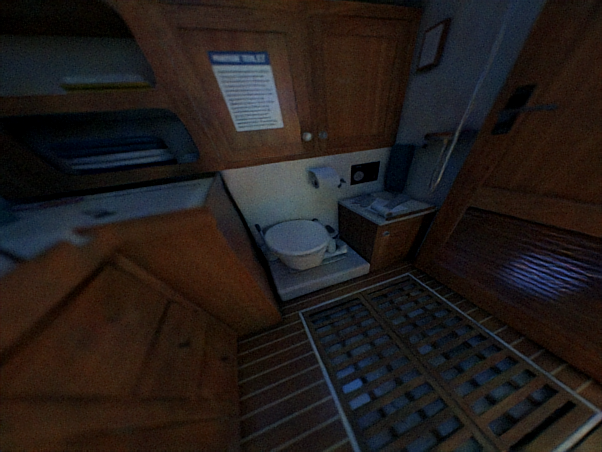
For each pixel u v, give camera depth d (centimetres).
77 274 25.5
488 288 76.9
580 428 50.0
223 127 68.3
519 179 54.5
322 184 85.9
